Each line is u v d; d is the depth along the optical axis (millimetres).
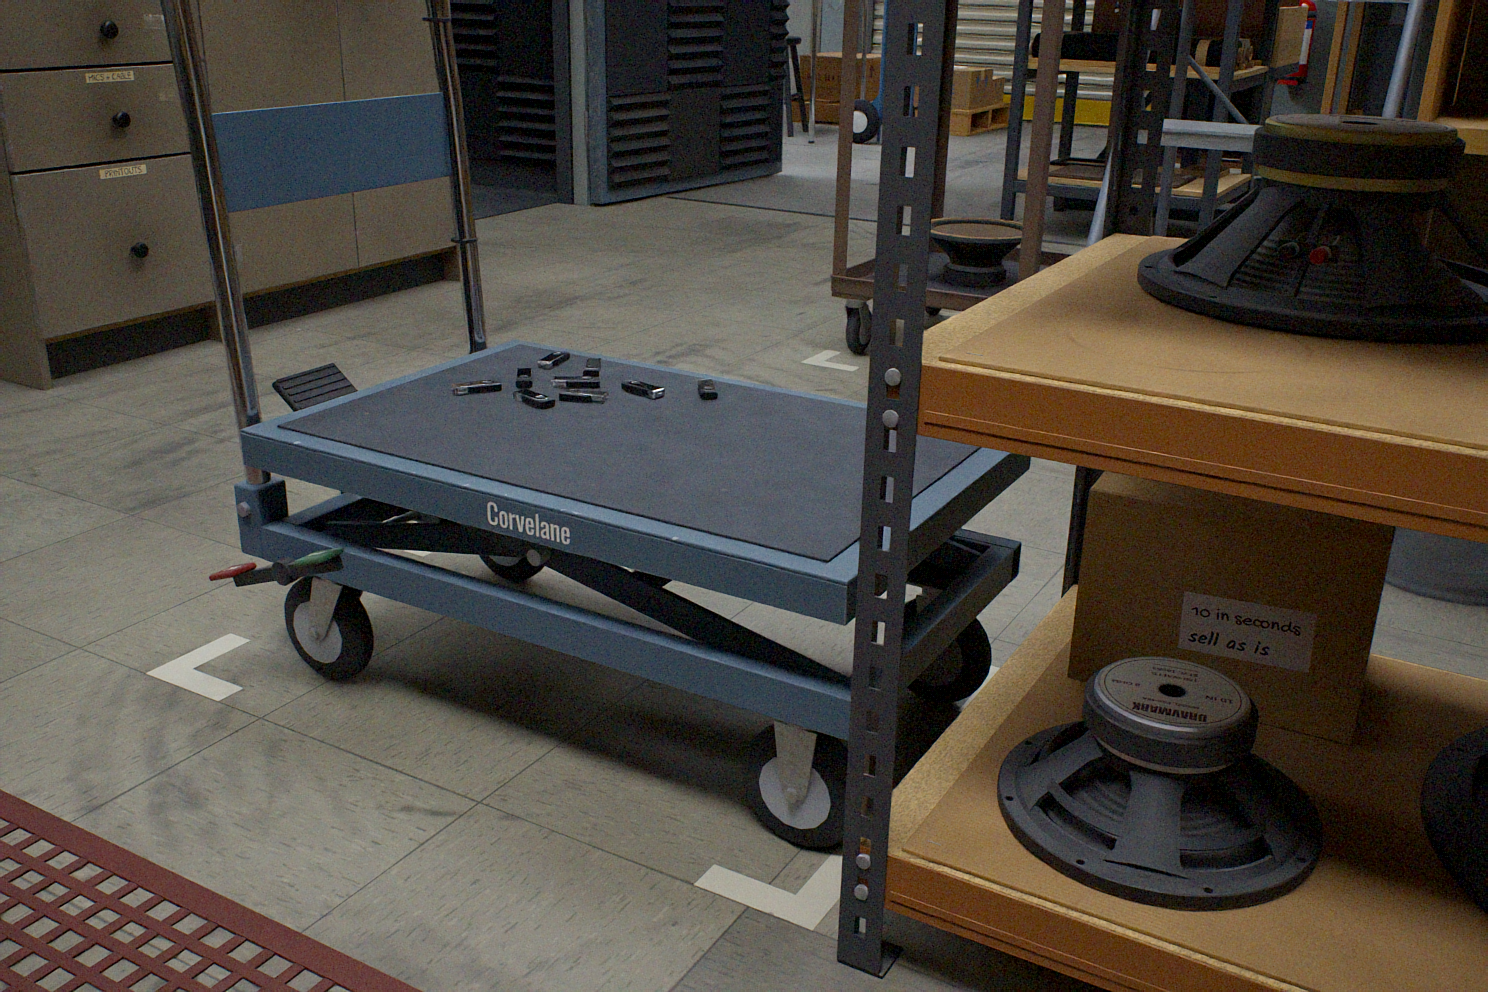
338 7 2980
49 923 1170
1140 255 1298
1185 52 2846
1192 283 1099
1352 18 6671
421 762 1417
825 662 1640
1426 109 2163
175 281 2759
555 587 1819
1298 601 1228
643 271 3688
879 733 1053
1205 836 1070
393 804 1346
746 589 1163
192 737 1452
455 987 1108
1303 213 1114
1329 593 1213
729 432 1448
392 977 1117
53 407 2486
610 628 1283
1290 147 1066
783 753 1256
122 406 2500
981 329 1034
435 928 1175
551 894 1221
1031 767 1147
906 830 1118
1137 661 1144
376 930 1171
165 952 1136
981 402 929
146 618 1709
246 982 1109
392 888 1224
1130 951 1002
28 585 1790
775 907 1210
